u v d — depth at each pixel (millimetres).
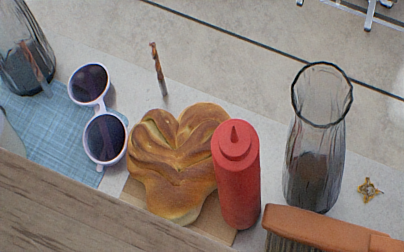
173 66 1925
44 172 297
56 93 902
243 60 1923
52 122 889
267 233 800
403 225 834
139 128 834
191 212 823
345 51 1920
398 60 1906
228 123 688
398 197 845
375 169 857
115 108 894
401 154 1823
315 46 1928
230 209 781
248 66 1917
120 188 861
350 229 770
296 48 1928
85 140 860
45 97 900
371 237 760
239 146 680
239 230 839
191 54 1934
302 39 1936
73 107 895
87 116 890
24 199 293
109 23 1974
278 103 1880
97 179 864
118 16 1979
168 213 813
